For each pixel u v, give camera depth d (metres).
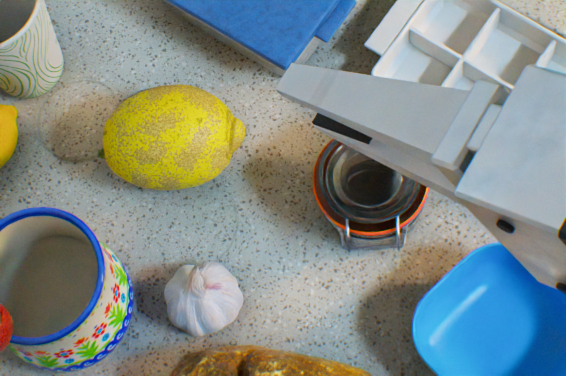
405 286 0.849
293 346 0.844
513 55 0.899
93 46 0.955
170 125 0.839
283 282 0.862
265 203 0.887
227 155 0.861
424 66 0.906
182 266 0.848
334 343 0.841
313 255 0.867
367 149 0.496
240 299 0.839
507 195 0.388
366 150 0.496
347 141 0.504
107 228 0.896
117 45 0.953
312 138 0.901
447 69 0.902
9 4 0.928
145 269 0.880
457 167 0.410
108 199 0.905
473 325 0.826
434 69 0.904
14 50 0.858
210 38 0.944
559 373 0.796
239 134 0.861
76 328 0.770
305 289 0.858
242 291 0.864
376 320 0.843
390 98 0.454
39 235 0.835
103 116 0.931
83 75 0.947
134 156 0.844
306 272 0.863
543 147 0.389
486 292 0.832
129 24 0.958
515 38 0.903
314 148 0.898
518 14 0.880
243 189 0.893
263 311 0.856
